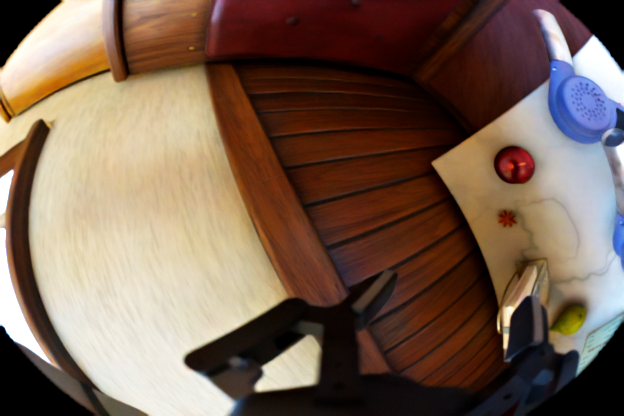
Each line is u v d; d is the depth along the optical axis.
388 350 0.191
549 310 0.138
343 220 0.260
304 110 0.338
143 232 0.186
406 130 0.399
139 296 0.152
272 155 0.253
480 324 0.238
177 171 0.230
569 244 0.133
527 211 0.199
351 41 0.322
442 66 0.426
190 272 0.185
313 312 0.078
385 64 0.420
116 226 0.177
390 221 0.280
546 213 0.170
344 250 0.241
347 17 0.248
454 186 0.310
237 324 0.173
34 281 0.080
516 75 0.254
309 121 0.325
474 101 0.400
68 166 0.174
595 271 0.075
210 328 0.162
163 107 0.266
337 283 0.203
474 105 0.406
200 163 0.244
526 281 0.164
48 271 0.105
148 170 0.218
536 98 0.133
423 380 0.167
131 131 0.231
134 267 0.165
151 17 0.143
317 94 0.372
